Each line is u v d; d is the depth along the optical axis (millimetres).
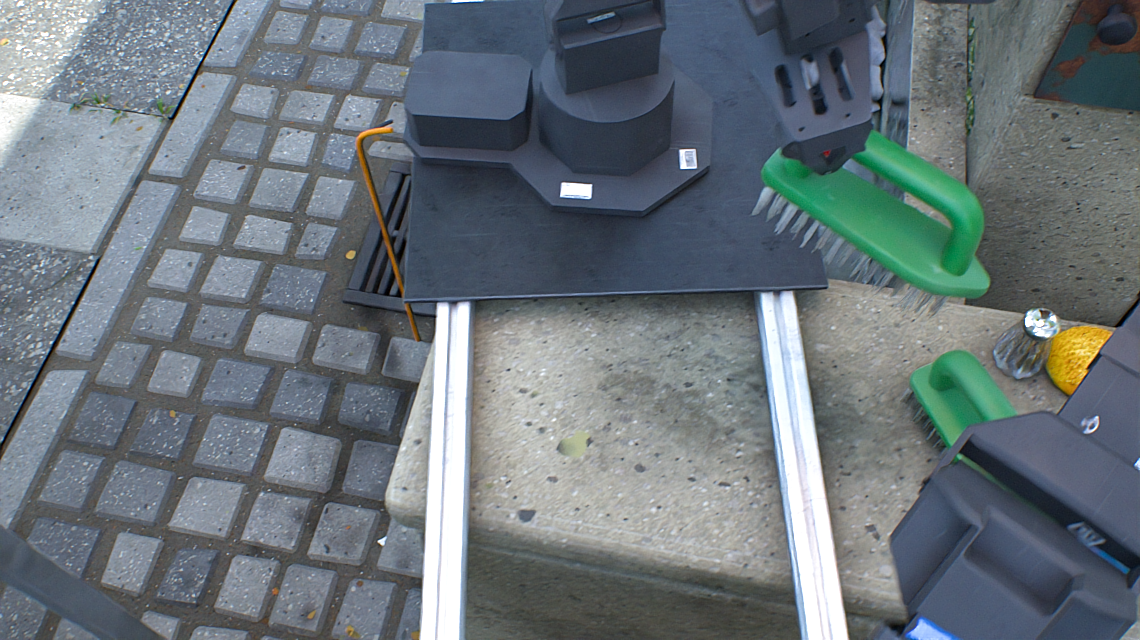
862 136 551
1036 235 1166
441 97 976
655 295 963
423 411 909
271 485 1658
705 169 983
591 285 927
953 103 1204
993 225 1167
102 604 868
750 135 1011
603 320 951
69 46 2170
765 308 916
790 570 828
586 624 1056
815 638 769
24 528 1633
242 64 2139
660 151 985
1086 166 1060
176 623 1544
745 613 912
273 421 1716
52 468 1685
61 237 1916
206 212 1938
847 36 572
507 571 951
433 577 801
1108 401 510
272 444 1695
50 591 791
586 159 963
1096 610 419
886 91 1408
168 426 1712
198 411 1730
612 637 1080
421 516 870
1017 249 1194
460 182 992
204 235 1910
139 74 2122
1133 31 864
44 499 1651
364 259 1869
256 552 1602
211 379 1753
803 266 931
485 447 889
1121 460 492
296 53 2151
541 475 874
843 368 918
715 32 1084
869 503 853
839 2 550
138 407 1737
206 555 1594
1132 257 1165
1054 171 1075
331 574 1573
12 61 2152
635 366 925
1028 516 485
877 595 819
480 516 860
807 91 564
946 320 940
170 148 2019
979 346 925
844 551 833
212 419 1716
